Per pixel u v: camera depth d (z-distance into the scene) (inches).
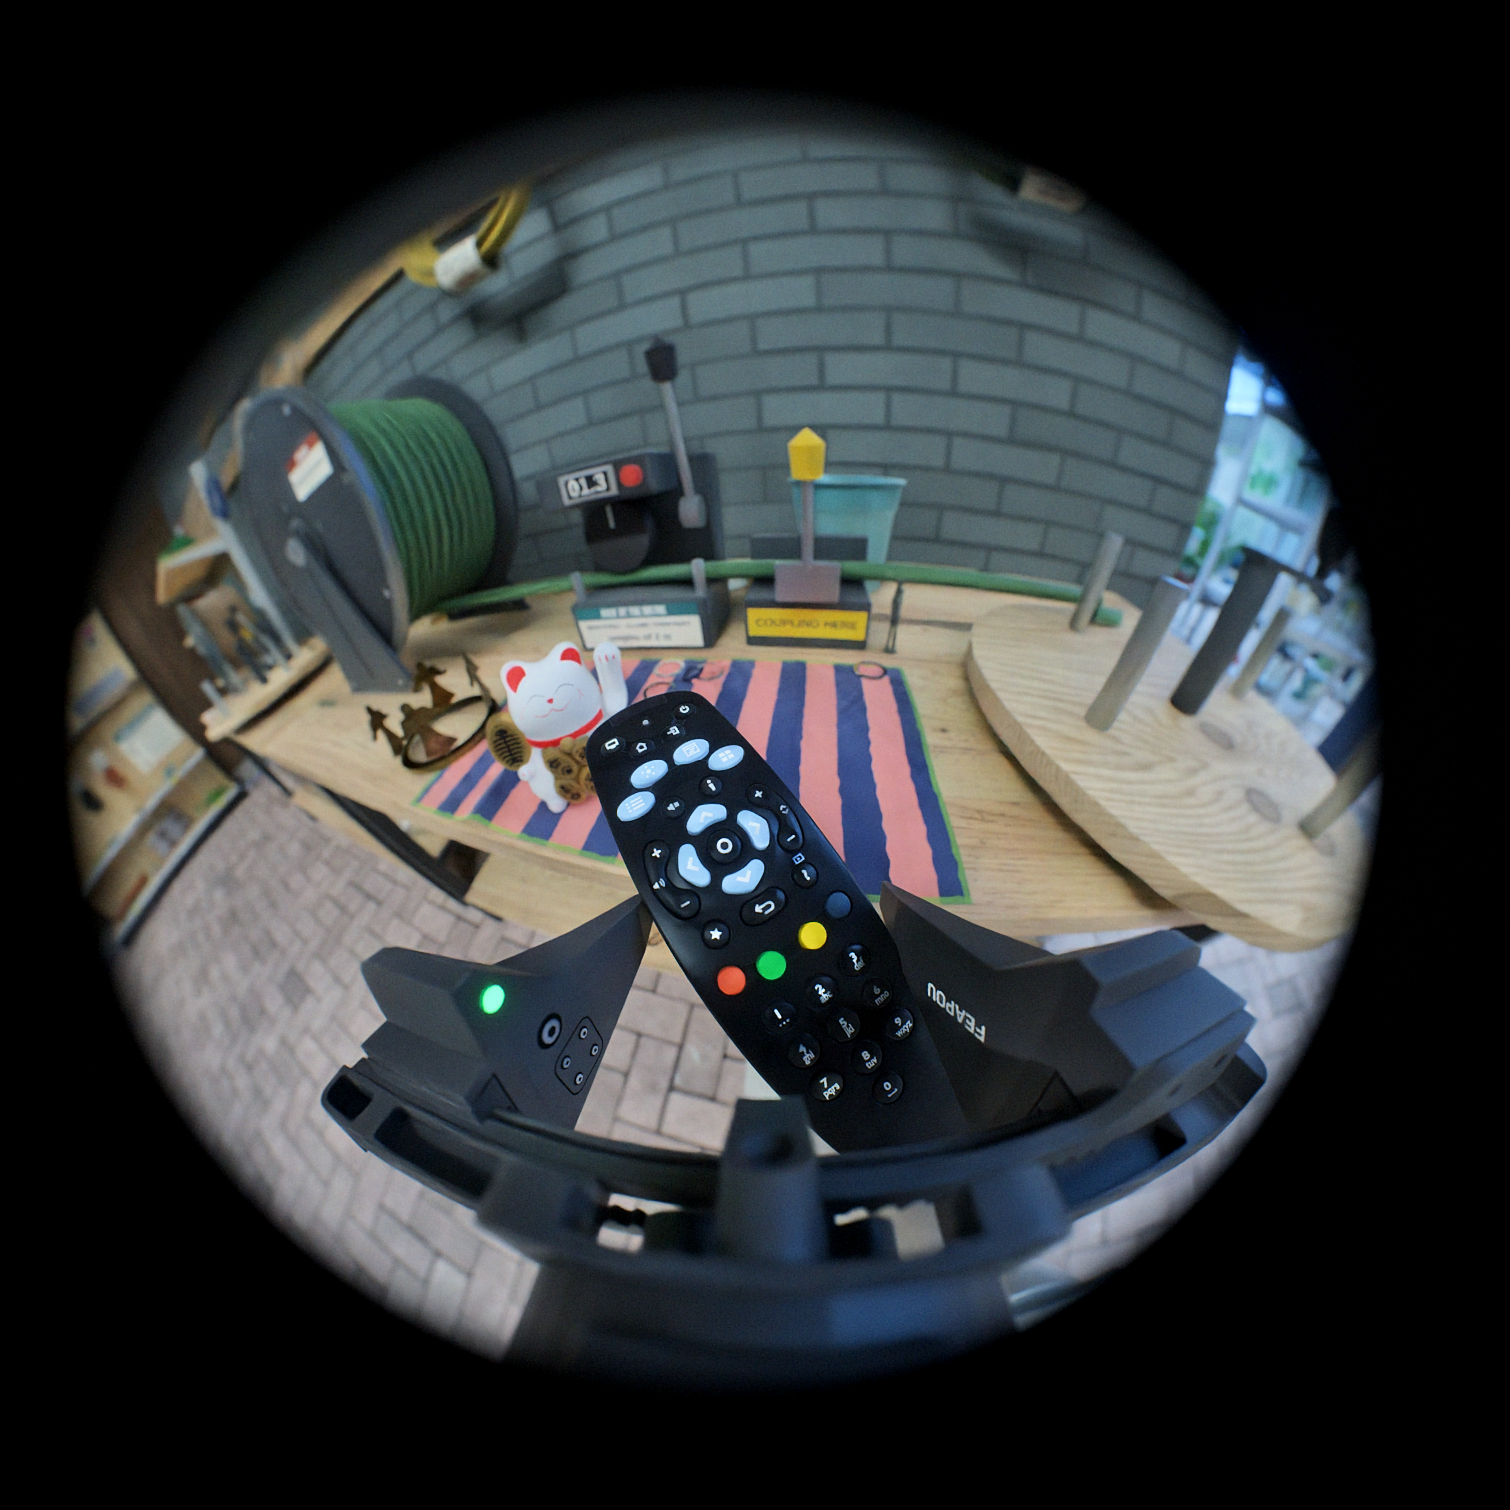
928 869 6.80
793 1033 3.14
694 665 14.06
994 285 9.49
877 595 18.44
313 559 11.01
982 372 13.45
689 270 12.72
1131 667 5.33
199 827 45.22
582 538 27.58
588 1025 2.82
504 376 18.28
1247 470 15.95
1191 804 4.47
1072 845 6.44
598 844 8.18
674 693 5.74
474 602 17.42
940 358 13.72
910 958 3.33
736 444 20.59
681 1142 20.48
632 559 14.09
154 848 32.35
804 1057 2.98
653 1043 27.05
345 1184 12.04
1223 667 5.06
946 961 2.69
